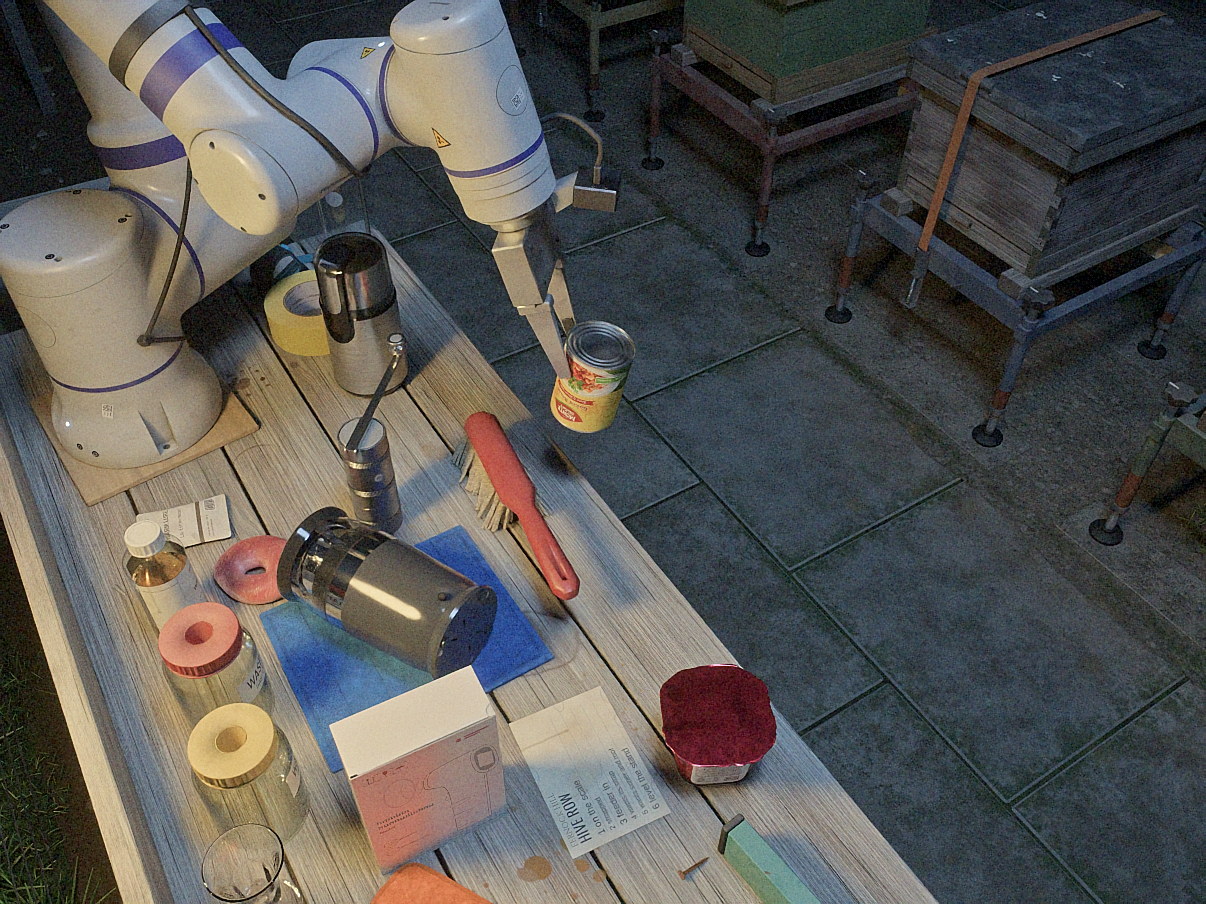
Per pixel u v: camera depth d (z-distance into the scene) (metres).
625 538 1.243
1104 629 2.129
